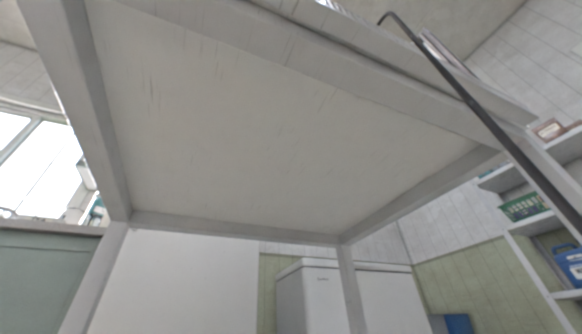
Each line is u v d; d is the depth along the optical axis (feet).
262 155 1.943
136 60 1.252
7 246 3.259
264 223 3.068
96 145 1.532
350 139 1.836
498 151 1.826
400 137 1.845
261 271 6.331
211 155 1.912
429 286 7.982
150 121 1.594
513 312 5.882
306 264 4.905
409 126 1.751
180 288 3.486
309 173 2.188
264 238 3.071
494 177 5.902
